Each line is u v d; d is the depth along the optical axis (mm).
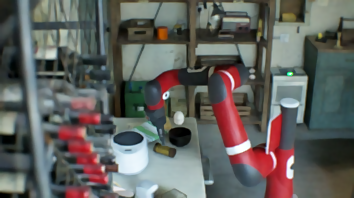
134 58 4850
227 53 4844
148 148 2634
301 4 4640
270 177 2263
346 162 4151
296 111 2111
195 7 4201
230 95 2068
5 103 1051
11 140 926
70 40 2640
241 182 2124
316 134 4632
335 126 4707
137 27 4613
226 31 4388
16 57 1309
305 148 4387
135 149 2373
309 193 3738
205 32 4266
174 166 2468
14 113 943
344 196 3686
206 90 4994
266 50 4388
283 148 2173
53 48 1323
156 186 2221
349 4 4656
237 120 2074
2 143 930
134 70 4877
